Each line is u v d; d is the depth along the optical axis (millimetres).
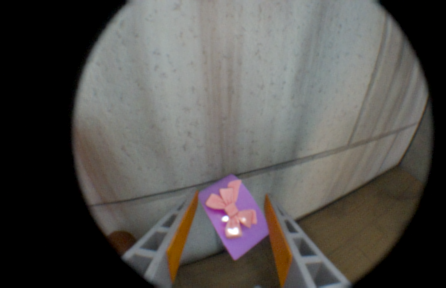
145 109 97
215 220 106
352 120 205
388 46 171
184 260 197
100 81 79
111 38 72
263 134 150
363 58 160
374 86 193
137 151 107
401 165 444
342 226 257
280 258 76
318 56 135
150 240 64
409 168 420
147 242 61
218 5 87
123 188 114
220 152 138
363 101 197
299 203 251
